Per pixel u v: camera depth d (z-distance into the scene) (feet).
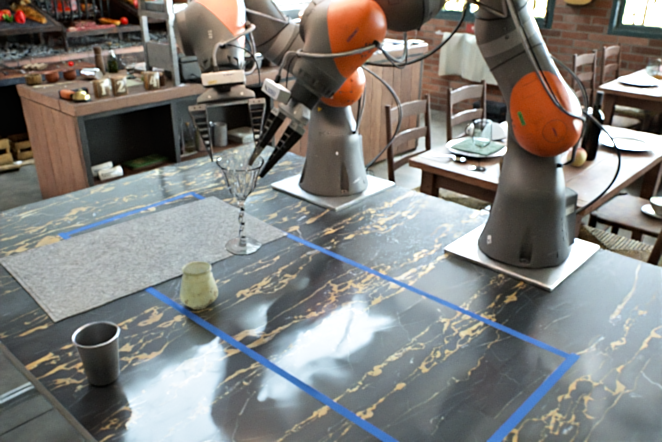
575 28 17.394
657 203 9.227
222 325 4.267
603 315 4.418
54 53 16.248
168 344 4.058
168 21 10.396
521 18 4.365
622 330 4.245
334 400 3.565
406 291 4.708
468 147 8.930
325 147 6.289
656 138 9.776
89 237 5.522
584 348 4.049
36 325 4.253
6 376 8.022
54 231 5.665
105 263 5.067
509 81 4.517
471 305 4.529
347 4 3.708
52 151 10.686
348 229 5.745
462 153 8.715
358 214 6.073
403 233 5.673
